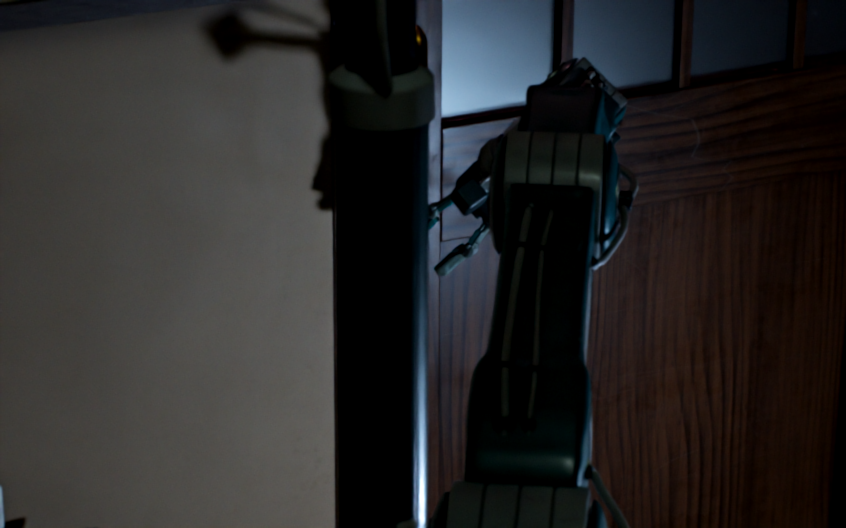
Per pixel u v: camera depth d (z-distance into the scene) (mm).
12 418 2250
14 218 2185
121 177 2221
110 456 2313
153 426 2324
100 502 2324
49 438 2275
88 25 2157
